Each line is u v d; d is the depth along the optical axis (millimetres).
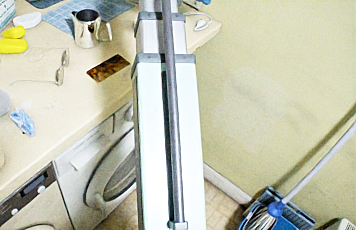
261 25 970
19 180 637
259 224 1246
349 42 792
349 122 935
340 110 938
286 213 1334
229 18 1038
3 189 605
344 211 1155
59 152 710
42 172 741
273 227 1413
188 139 460
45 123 715
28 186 722
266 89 1109
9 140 672
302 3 828
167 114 459
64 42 903
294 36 911
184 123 464
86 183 1024
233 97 1244
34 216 853
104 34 947
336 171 1082
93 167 991
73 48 890
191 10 1096
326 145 1054
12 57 841
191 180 450
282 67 1009
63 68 834
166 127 455
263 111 1179
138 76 469
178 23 502
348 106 908
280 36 946
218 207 1609
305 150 1138
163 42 492
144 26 492
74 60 859
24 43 848
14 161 642
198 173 453
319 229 1325
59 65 840
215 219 1564
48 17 974
